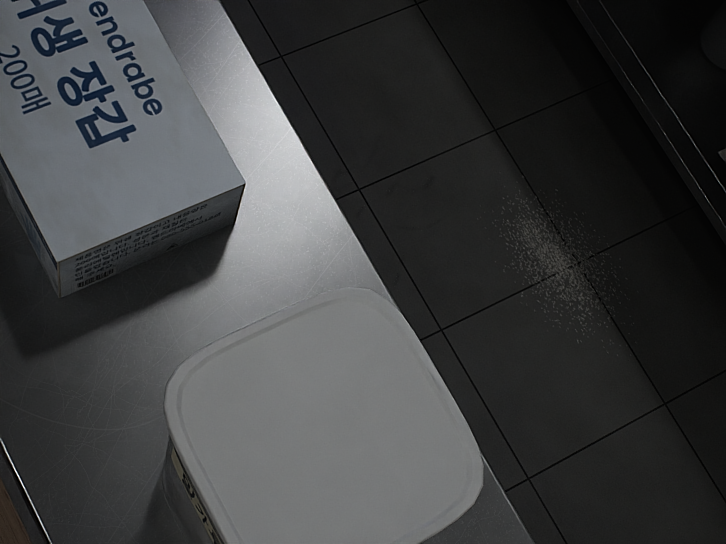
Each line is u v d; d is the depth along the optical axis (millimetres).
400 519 631
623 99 2570
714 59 2399
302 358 650
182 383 632
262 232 851
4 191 823
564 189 2472
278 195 862
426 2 2560
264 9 2483
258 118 879
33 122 780
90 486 772
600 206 2475
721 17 2436
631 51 2369
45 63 795
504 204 2436
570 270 2414
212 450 625
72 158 776
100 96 794
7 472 1227
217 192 787
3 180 806
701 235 2495
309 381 646
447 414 654
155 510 775
